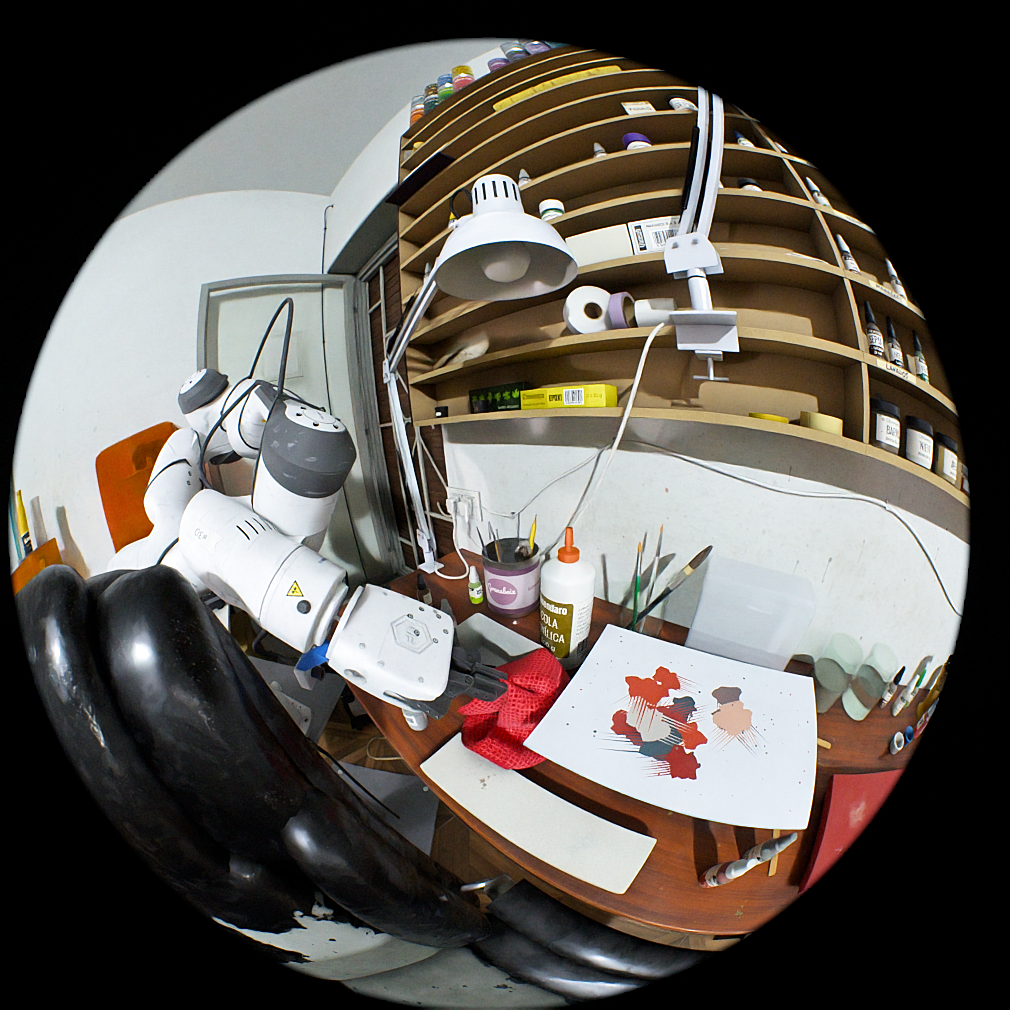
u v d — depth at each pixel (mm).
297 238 786
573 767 180
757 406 248
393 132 354
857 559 173
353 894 83
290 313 247
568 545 338
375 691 211
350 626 215
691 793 126
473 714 291
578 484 491
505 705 270
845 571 192
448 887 187
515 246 221
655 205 178
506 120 184
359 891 87
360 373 1271
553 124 159
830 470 193
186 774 69
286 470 215
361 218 648
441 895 140
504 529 658
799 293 134
